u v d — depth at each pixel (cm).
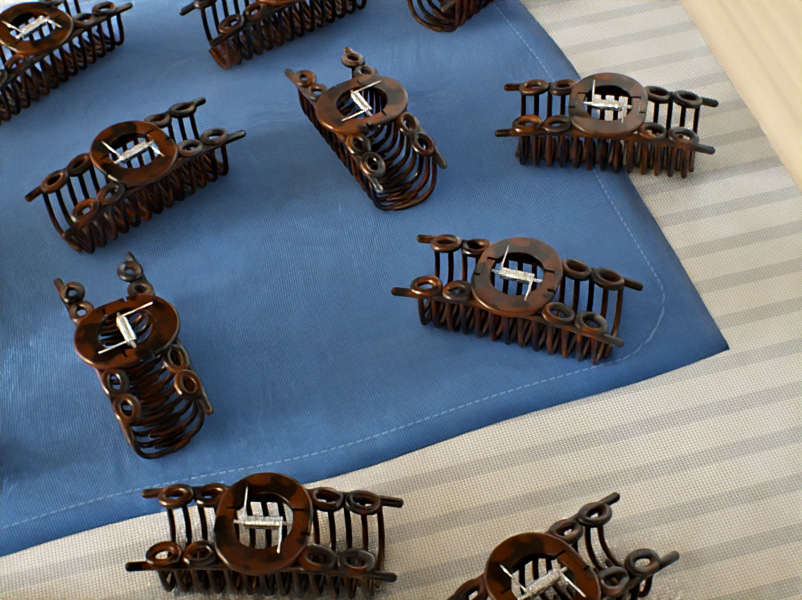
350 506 63.6
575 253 77.2
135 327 75.5
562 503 67.4
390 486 68.4
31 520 68.2
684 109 80.3
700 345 72.8
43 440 71.1
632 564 61.0
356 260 77.7
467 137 83.4
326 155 83.0
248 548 62.1
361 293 76.2
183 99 86.7
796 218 78.1
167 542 63.0
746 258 76.4
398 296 75.9
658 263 76.5
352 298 76.0
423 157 80.0
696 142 77.4
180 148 78.5
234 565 61.6
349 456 69.6
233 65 88.5
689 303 74.6
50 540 67.4
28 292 77.4
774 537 65.6
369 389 72.1
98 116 86.1
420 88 86.3
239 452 70.1
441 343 73.7
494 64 87.3
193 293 76.8
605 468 68.5
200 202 81.1
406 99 79.8
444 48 88.5
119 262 78.5
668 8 89.9
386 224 79.3
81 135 85.1
